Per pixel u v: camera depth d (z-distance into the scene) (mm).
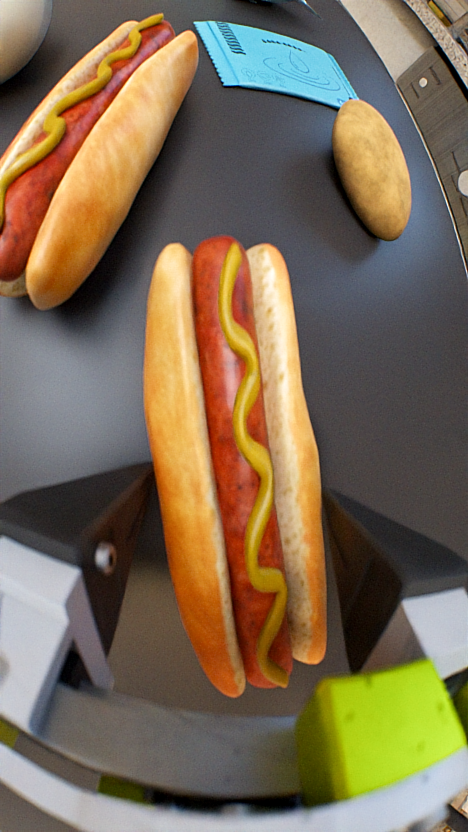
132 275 112
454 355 215
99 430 108
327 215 154
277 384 90
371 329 166
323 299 151
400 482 178
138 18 98
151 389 88
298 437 91
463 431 222
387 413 172
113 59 61
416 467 186
